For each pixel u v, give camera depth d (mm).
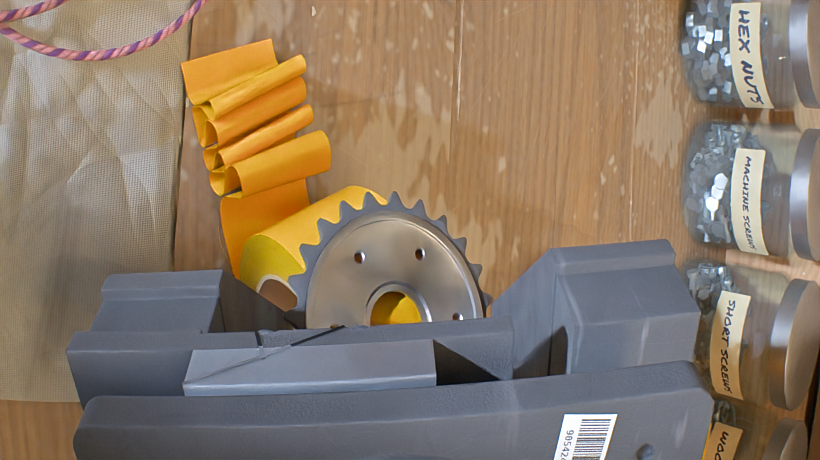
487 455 100
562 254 131
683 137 472
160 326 123
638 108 434
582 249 132
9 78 215
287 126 260
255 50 272
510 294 183
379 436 98
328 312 206
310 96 291
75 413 239
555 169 387
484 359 113
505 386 101
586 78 399
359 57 304
